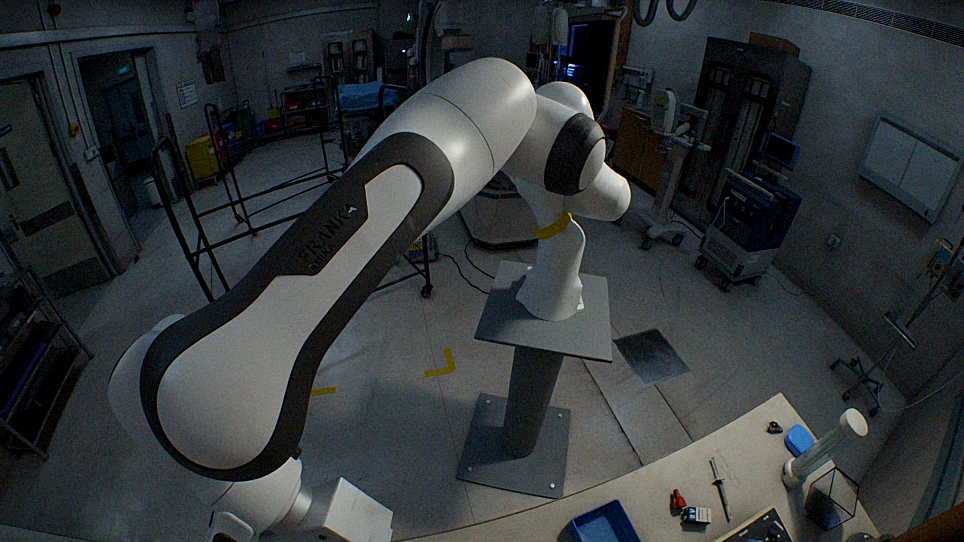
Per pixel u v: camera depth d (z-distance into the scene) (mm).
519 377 1053
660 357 1881
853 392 1587
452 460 1392
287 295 158
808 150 2156
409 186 201
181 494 1060
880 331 1720
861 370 1598
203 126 3924
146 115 2665
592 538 429
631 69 4124
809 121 2055
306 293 163
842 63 1535
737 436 552
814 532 371
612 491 489
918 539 192
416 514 1197
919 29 796
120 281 2192
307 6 4471
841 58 1524
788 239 2580
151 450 167
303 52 5003
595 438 1489
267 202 3359
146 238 2797
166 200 968
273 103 5404
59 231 1662
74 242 1809
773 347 1946
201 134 3888
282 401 152
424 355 1844
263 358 146
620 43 2095
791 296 2425
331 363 1756
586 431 1519
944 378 971
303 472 1275
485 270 2471
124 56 3426
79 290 2046
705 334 2039
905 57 994
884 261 1642
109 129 4091
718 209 2328
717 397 1651
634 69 4067
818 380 1698
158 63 2515
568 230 745
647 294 2341
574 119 343
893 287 1581
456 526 1171
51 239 1636
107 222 2057
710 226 2440
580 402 1646
